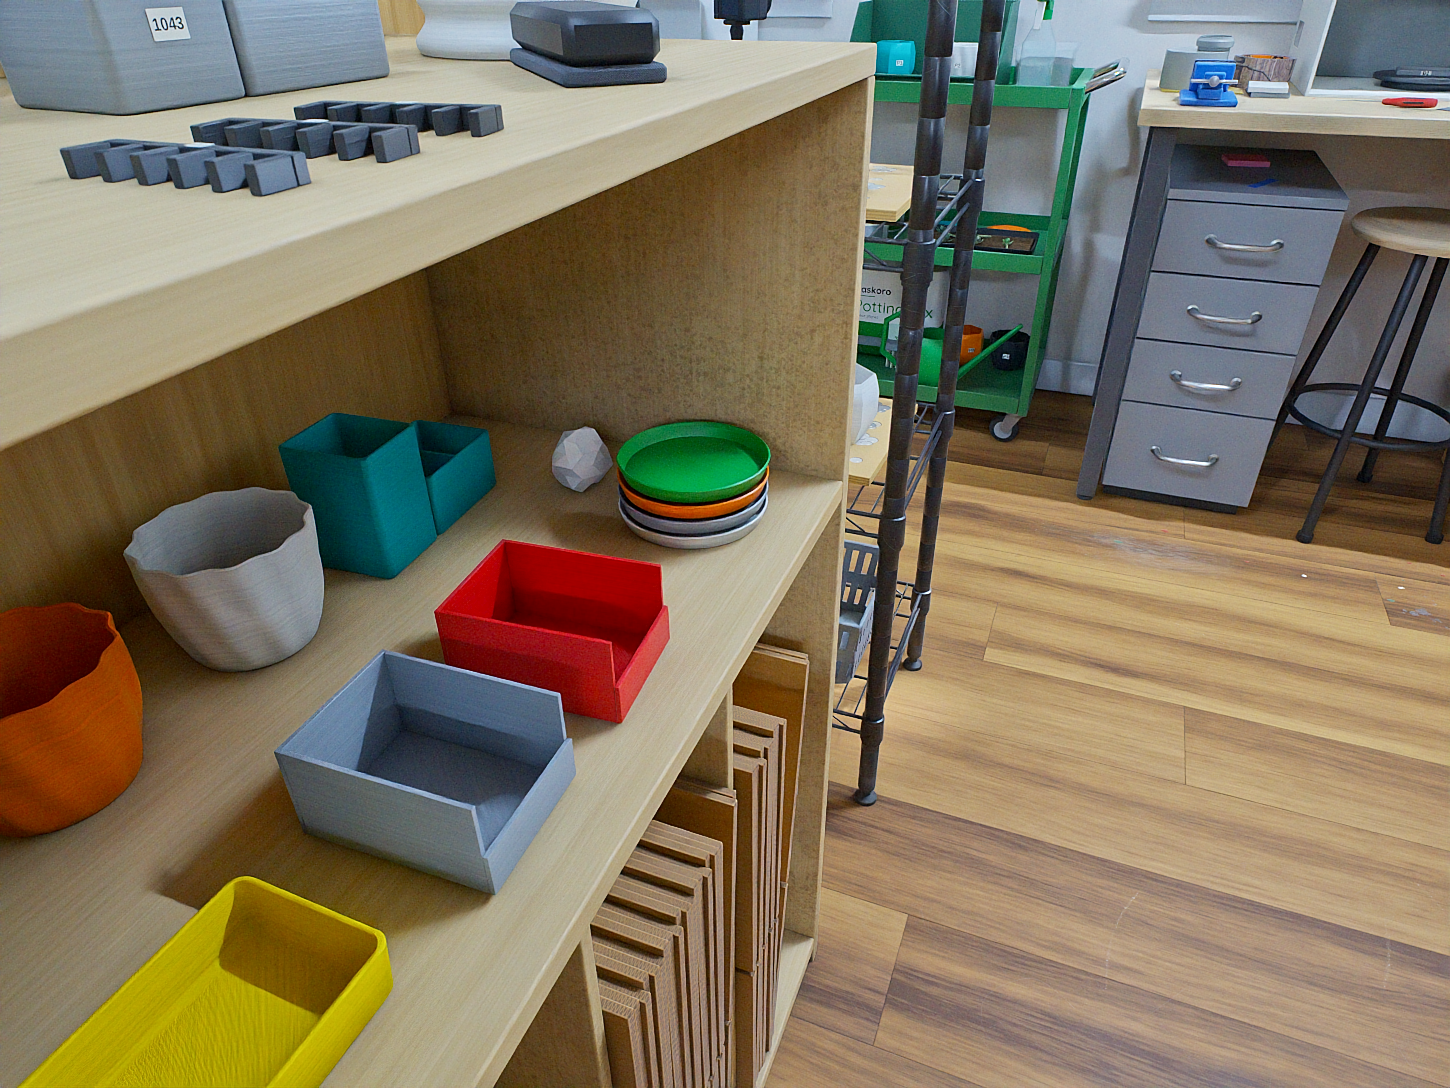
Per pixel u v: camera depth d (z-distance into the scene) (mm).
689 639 596
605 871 447
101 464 581
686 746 524
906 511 2026
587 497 753
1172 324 1813
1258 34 2020
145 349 178
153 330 179
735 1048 898
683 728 528
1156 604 1730
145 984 372
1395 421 2283
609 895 614
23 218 220
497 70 493
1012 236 2197
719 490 659
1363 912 1174
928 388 2264
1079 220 2334
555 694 464
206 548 604
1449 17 1782
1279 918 1168
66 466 561
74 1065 349
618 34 418
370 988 375
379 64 462
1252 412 1838
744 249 705
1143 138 2196
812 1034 1049
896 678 1561
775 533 704
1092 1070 1013
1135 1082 1001
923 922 1169
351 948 395
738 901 789
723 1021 770
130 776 493
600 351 799
